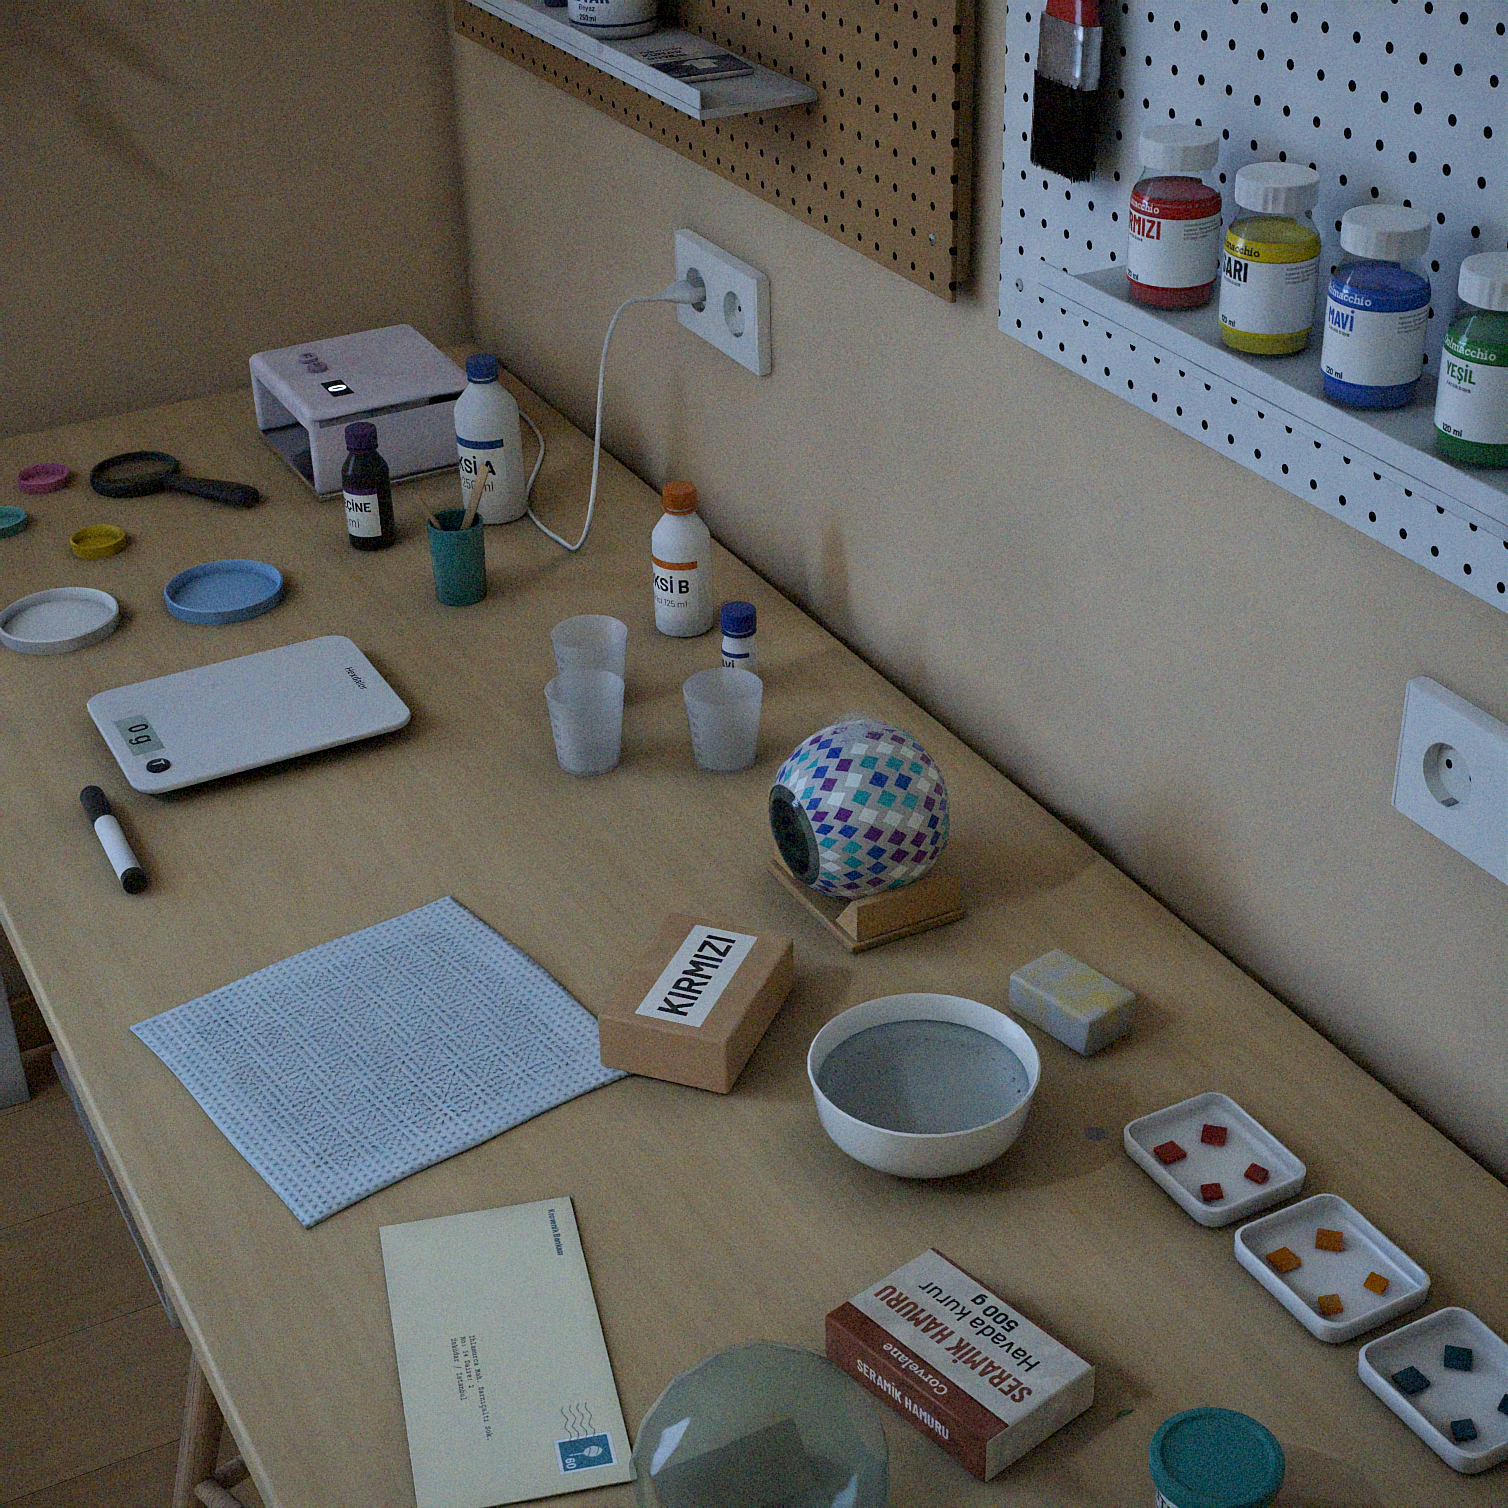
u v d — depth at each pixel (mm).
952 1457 1193
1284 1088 1440
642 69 1779
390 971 1565
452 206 2551
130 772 1764
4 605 2051
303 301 2519
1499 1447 1167
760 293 1951
